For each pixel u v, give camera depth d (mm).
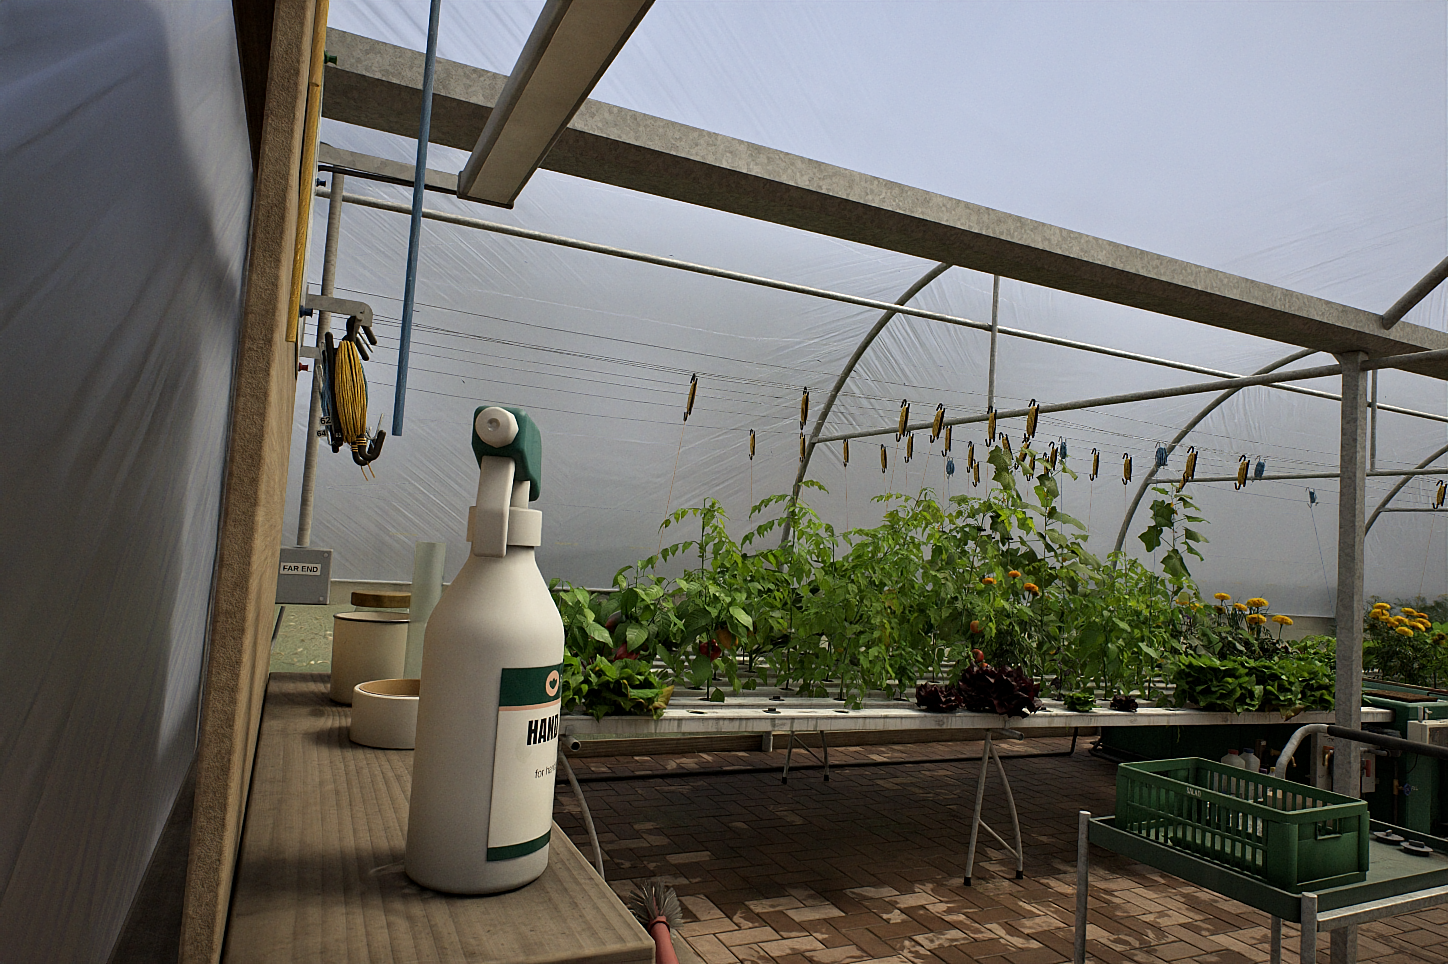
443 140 1696
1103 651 4706
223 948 393
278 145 342
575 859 488
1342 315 2657
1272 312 2535
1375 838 2270
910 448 5104
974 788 5341
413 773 449
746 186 1853
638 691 2995
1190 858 1927
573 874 466
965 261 2198
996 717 3732
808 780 5278
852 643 4243
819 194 1907
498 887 432
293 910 403
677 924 1140
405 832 512
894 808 4819
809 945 3104
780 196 1889
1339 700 2755
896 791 5164
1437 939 3519
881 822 4555
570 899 435
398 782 609
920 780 5441
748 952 3019
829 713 3406
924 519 4502
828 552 4026
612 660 3317
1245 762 4452
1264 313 2530
